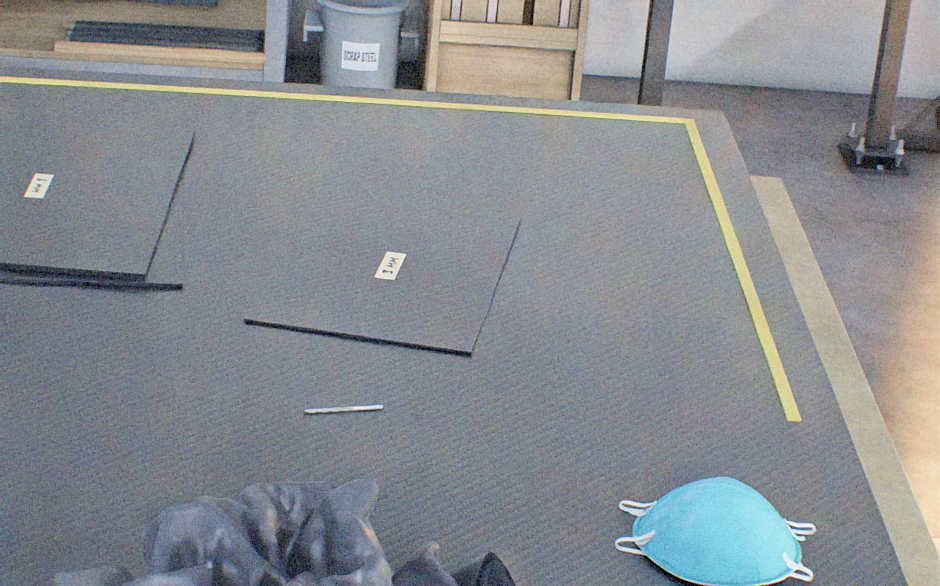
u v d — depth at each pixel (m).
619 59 5.688
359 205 2.200
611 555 1.654
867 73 5.729
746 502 1.645
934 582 1.844
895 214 5.024
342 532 1.535
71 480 1.685
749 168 5.203
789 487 1.768
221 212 2.165
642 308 2.047
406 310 1.995
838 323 2.290
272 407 1.818
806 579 1.642
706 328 2.019
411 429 1.804
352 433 1.790
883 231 4.928
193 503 1.554
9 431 1.744
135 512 1.652
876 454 2.040
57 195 2.145
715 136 2.465
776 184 2.623
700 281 2.111
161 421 1.781
